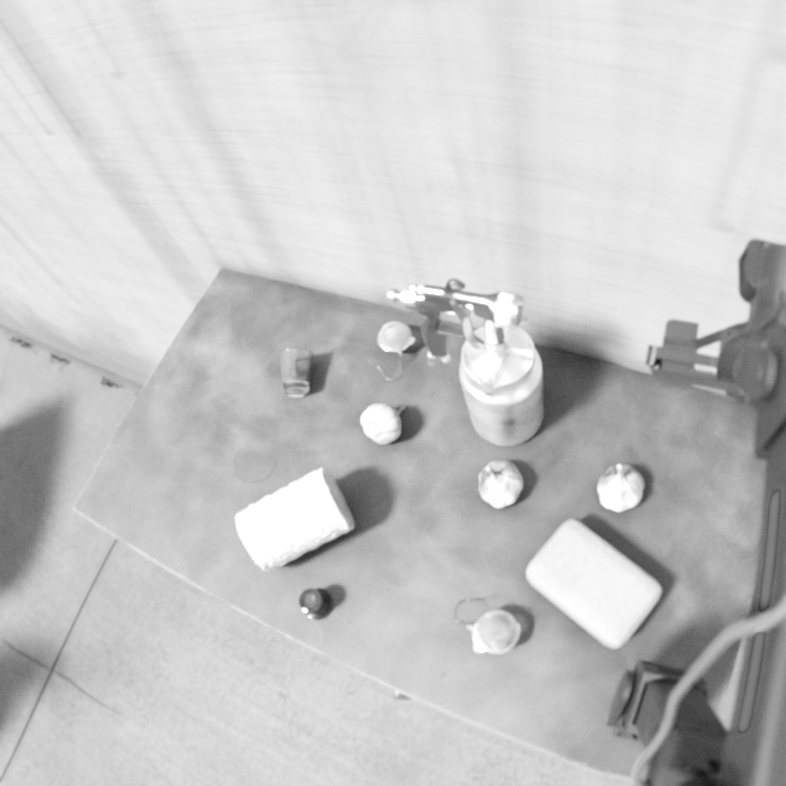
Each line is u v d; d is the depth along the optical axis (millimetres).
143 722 1616
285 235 845
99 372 2398
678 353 454
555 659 606
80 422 2283
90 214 1062
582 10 378
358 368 854
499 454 743
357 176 666
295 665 1636
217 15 515
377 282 855
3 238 1448
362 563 709
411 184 640
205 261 1034
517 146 530
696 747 293
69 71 676
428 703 610
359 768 1451
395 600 678
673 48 371
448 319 861
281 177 725
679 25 352
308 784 1449
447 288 561
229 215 859
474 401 664
